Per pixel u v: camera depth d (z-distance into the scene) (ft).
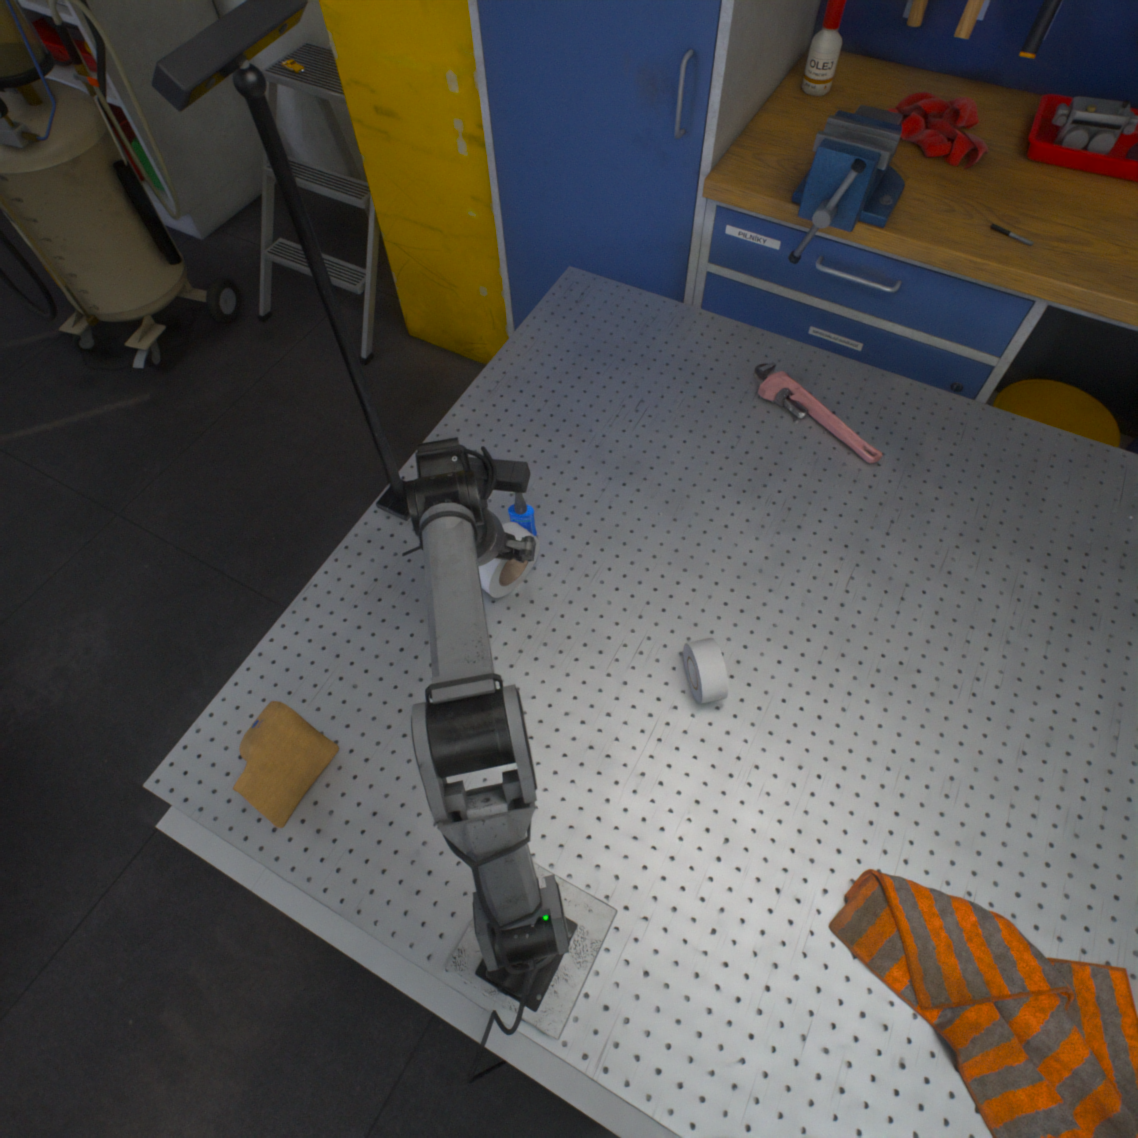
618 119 4.891
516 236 6.129
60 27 5.965
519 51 4.867
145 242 7.507
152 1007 5.015
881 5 5.309
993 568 3.642
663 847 2.982
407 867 2.955
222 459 7.553
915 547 3.713
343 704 3.323
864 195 4.060
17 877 5.466
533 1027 2.661
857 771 3.129
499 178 5.753
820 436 4.104
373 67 5.872
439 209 6.706
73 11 7.279
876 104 5.235
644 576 3.650
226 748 3.242
